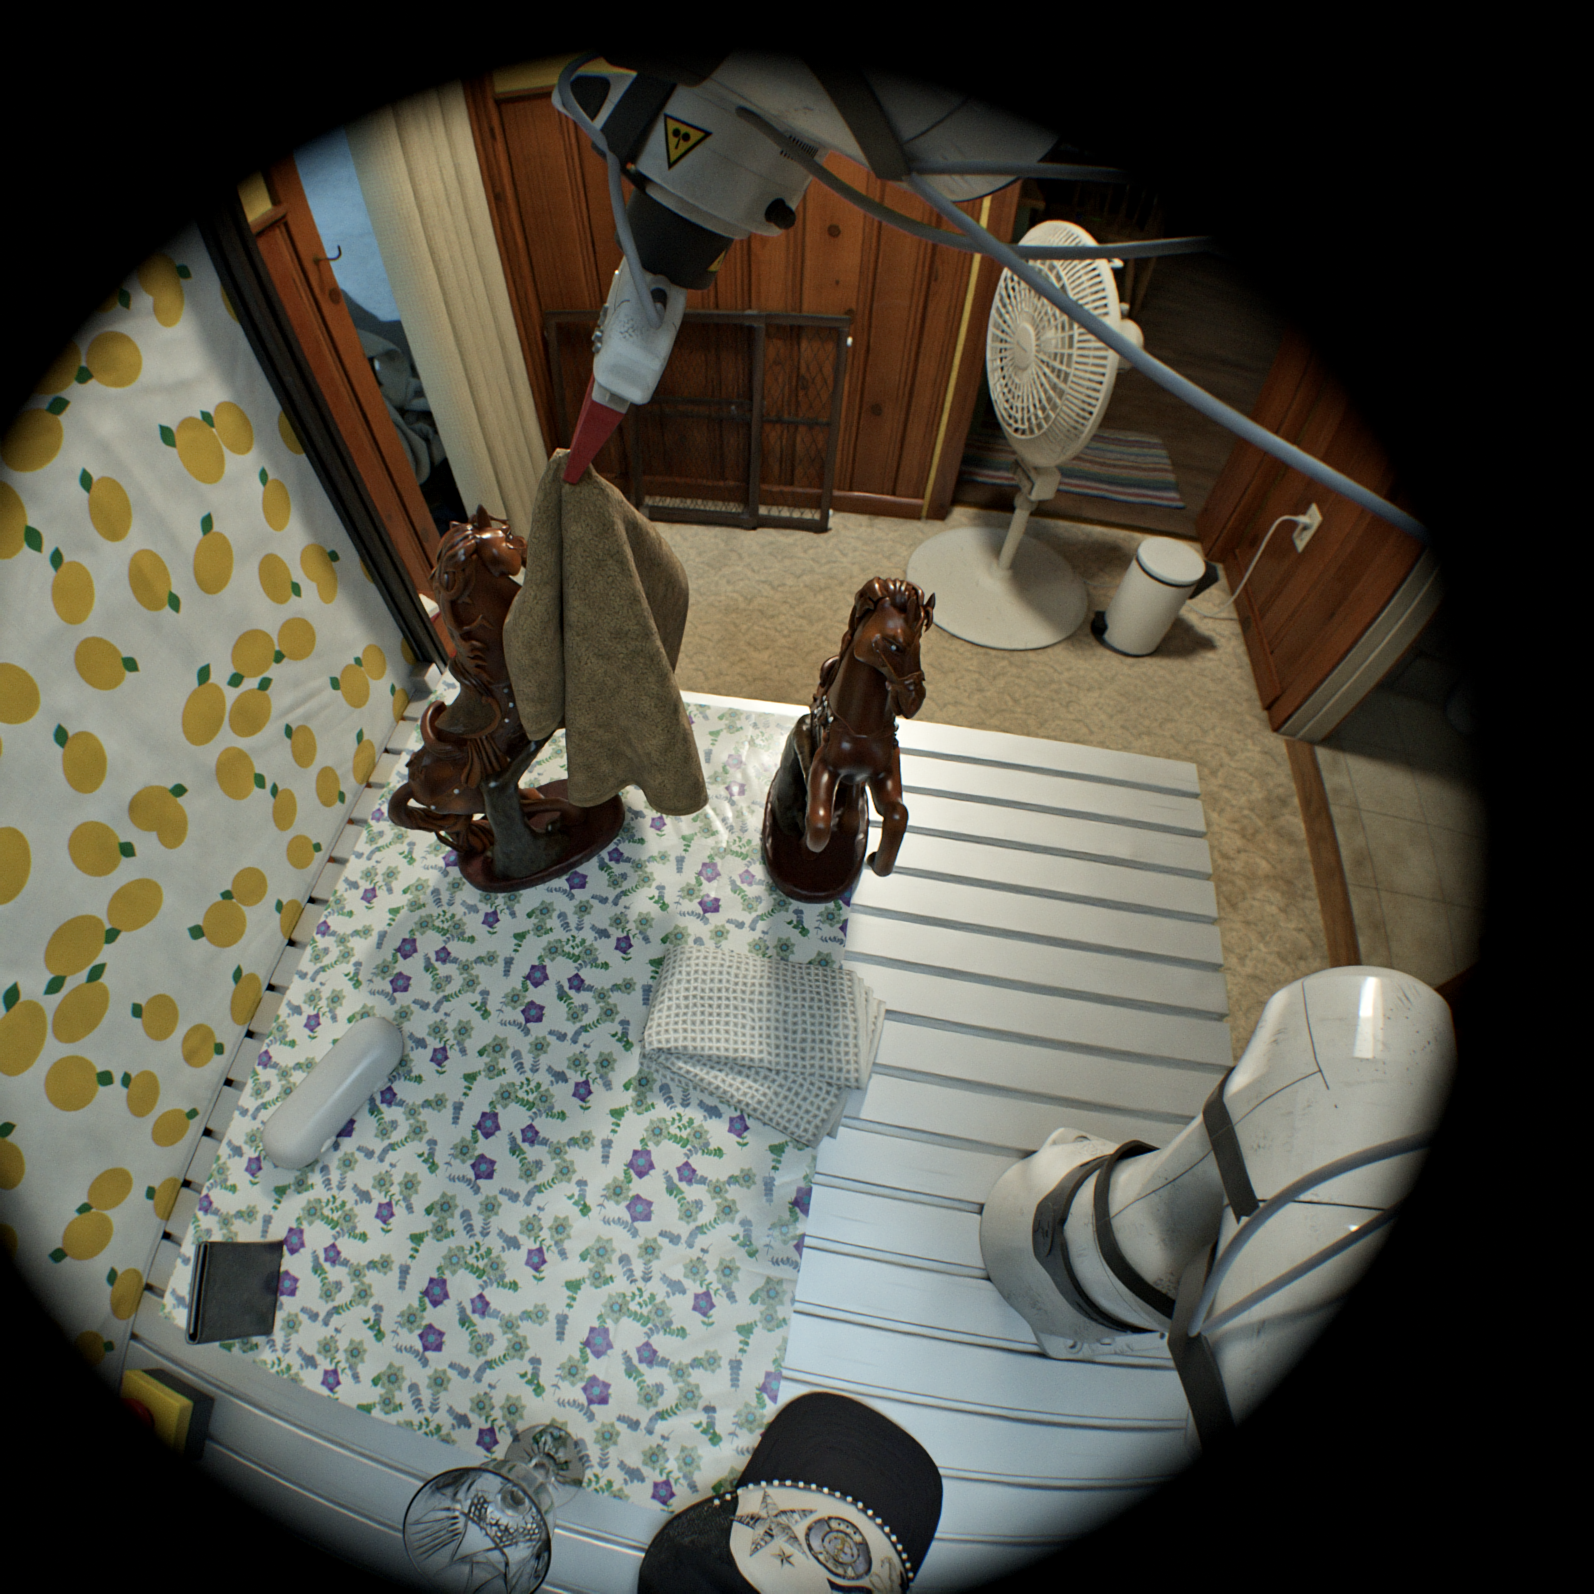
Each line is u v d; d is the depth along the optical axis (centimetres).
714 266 30.2
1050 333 133.2
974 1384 49.9
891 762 49.8
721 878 73.1
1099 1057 61.6
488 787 61.9
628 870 74.3
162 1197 58.5
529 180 150.7
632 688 50.6
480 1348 53.5
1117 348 18.1
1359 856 148.2
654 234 28.3
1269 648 171.8
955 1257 54.7
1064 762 77.4
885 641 41.6
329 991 69.7
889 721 47.6
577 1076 64.1
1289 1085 27.2
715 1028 62.2
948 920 69.3
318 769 73.7
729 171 24.7
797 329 173.1
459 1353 53.3
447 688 89.0
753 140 23.6
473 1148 61.5
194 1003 60.9
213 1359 53.1
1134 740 168.3
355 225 167.8
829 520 216.0
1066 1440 47.0
